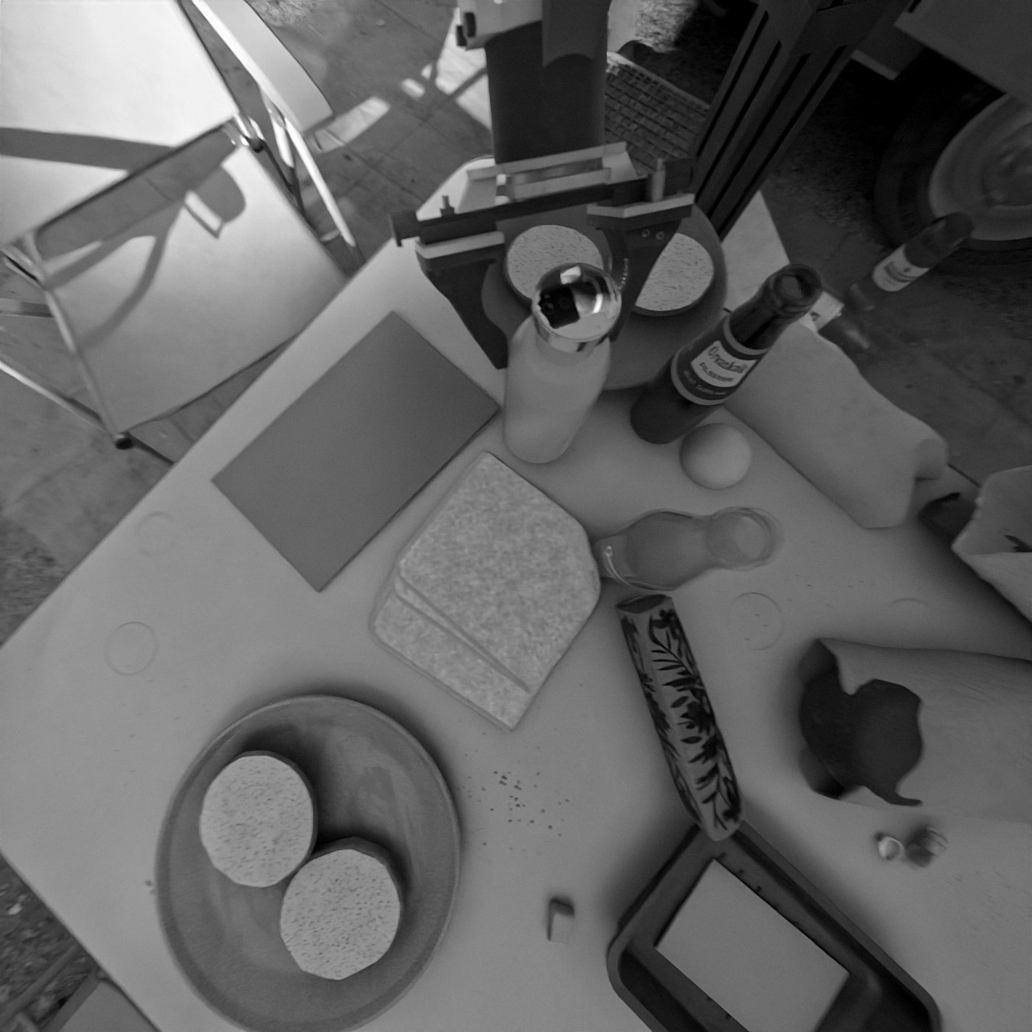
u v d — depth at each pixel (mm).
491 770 351
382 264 426
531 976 327
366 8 1340
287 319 696
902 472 341
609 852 340
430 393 397
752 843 313
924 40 802
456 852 322
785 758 349
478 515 377
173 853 330
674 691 295
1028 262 1010
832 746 304
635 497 385
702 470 372
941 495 382
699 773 289
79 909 339
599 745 353
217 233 774
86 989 528
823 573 372
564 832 343
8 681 367
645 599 367
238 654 368
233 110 761
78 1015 530
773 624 366
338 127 1272
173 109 731
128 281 760
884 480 346
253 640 370
